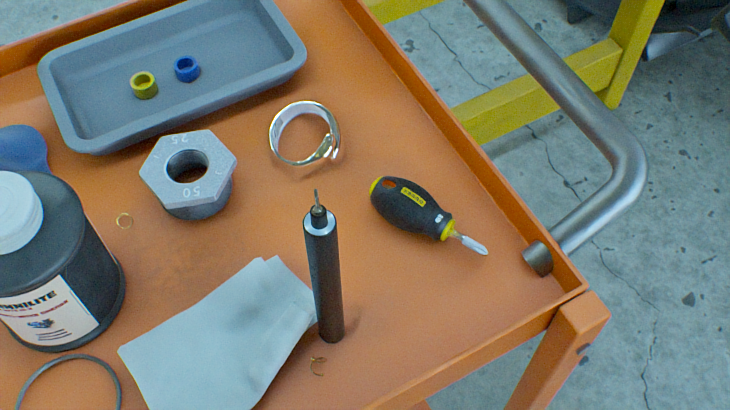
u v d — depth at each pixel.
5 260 0.422
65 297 0.452
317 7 0.691
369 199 0.571
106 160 0.591
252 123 0.613
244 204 0.568
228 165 0.543
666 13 1.736
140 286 0.529
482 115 1.430
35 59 0.646
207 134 0.559
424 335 0.509
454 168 0.588
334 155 0.576
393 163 0.590
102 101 0.621
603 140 0.521
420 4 1.079
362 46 0.663
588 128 0.531
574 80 0.544
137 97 0.623
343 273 0.535
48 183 0.454
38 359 0.498
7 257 0.423
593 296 0.493
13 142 0.570
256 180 0.581
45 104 0.624
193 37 0.663
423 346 0.504
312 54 0.657
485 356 0.497
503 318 0.516
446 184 0.579
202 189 0.531
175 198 0.527
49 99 0.588
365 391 0.487
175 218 0.561
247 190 0.575
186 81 0.631
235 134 0.606
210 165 0.543
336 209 0.566
